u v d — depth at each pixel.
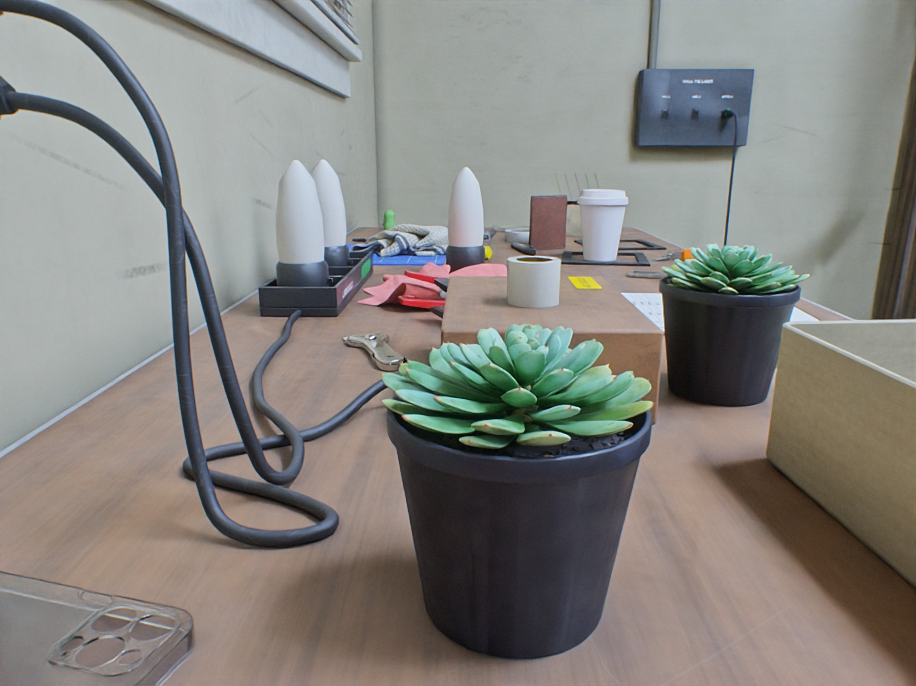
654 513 0.378
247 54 0.987
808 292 2.505
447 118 2.356
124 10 0.633
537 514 0.240
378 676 0.259
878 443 0.329
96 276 0.587
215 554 0.339
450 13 2.267
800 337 0.396
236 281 0.943
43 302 0.513
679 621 0.290
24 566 0.328
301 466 0.417
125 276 0.637
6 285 0.472
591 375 0.302
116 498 0.394
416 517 0.268
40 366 0.510
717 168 2.391
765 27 2.269
